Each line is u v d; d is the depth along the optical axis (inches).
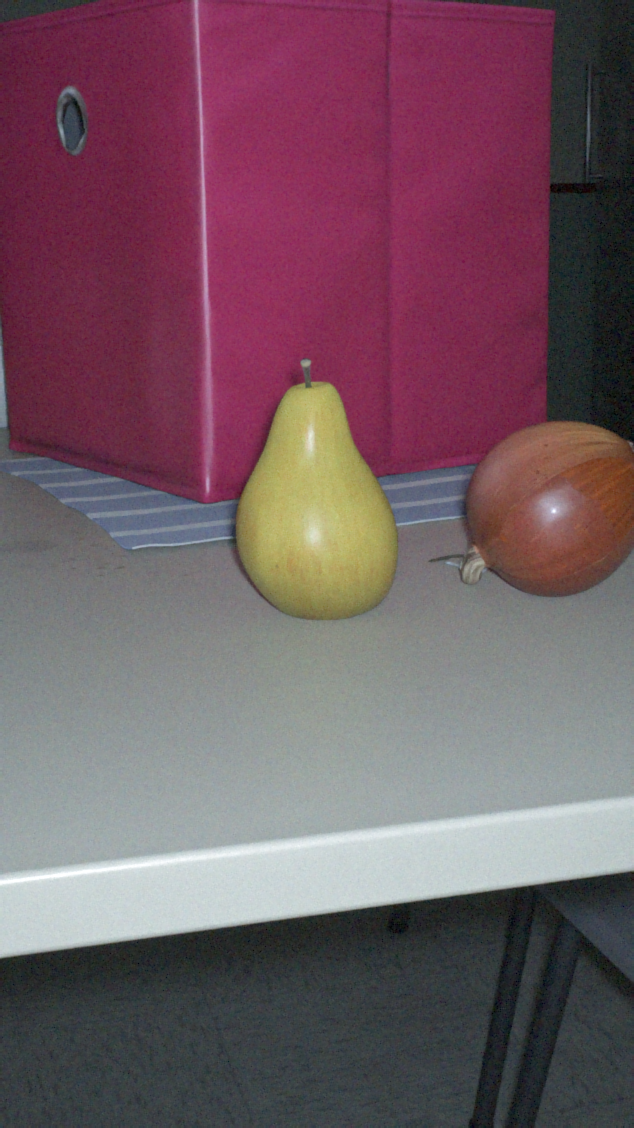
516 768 18.89
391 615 25.65
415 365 36.73
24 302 39.61
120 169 34.52
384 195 35.32
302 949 74.22
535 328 38.75
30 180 38.13
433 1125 60.18
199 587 27.64
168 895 16.68
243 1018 68.15
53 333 38.55
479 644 23.97
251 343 33.77
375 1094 62.29
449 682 22.18
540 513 25.12
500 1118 60.55
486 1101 59.02
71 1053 65.59
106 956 73.84
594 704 21.15
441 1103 61.61
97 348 36.86
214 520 32.93
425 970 72.05
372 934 75.59
